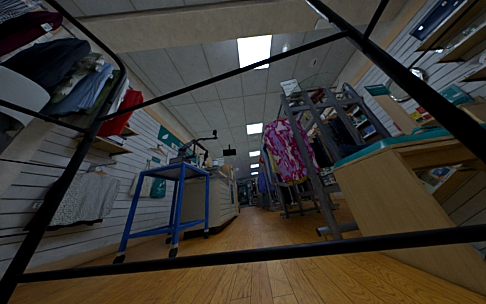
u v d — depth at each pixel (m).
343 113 1.082
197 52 1.946
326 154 1.627
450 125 0.228
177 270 0.687
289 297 0.375
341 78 2.696
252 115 3.560
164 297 0.474
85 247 1.190
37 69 0.768
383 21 1.710
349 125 1.029
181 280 0.576
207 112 3.175
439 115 0.239
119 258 0.951
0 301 0.303
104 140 1.300
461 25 1.197
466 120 0.215
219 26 1.496
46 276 0.293
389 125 1.925
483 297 0.283
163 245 1.363
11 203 0.860
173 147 2.855
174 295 0.476
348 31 0.397
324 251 0.192
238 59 2.129
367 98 2.195
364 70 2.165
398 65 0.293
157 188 2.137
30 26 0.710
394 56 1.743
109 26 1.357
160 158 2.386
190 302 0.424
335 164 0.740
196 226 1.507
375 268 0.438
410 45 1.571
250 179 12.367
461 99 1.246
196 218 1.547
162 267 0.240
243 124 3.896
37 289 0.751
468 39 1.080
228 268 0.614
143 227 1.821
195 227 1.502
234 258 0.217
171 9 1.408
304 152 0.922
